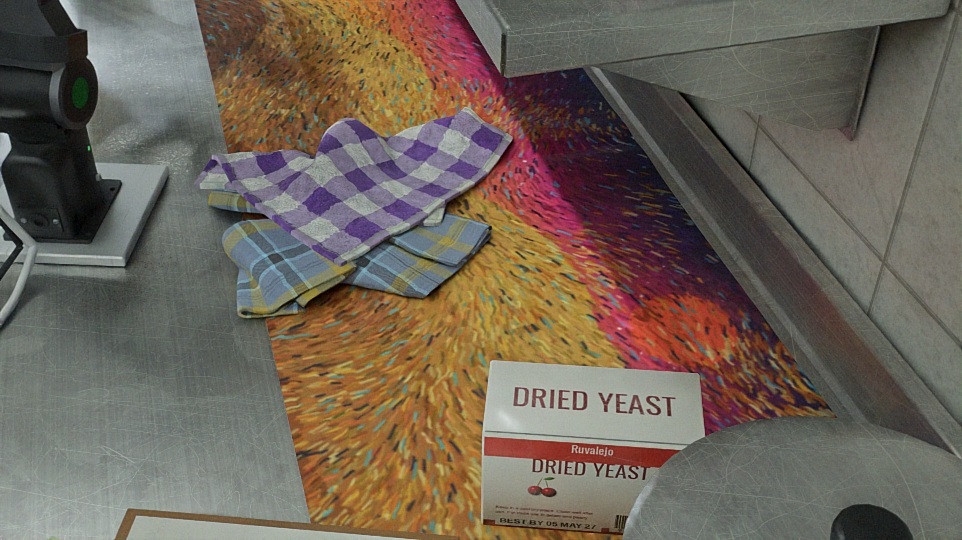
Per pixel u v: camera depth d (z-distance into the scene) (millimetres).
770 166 980
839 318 860
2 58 932
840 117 834
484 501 755
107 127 1168
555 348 911
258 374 888
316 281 940
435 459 818
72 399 865
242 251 953
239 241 957
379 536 757
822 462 559
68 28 933
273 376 886
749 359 903
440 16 1366
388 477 806
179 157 1126
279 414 854
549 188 1083
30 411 855
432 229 1017
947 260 767
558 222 1043
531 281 977
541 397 741
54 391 872
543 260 1000
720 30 672
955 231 753
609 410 732
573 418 726
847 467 556
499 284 973
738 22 672
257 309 935
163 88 1230
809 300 899
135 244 1011
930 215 776
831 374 885
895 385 802
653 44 665
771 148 973
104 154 1129
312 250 966
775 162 971
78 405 860
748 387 878
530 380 753
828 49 792
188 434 838
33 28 911
